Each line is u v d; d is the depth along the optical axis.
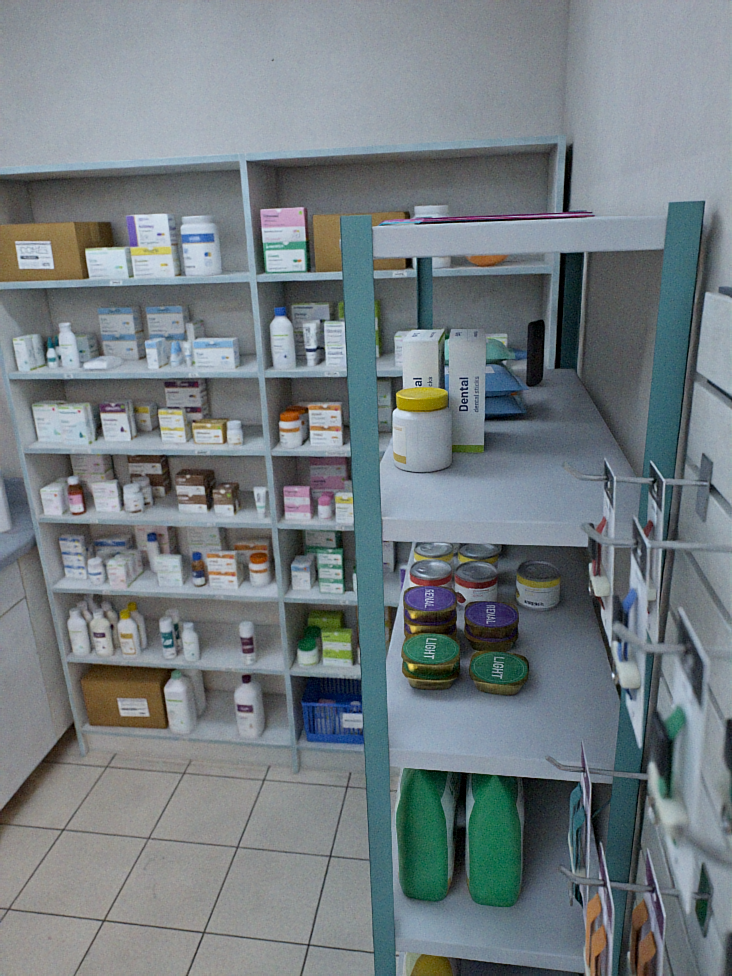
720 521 0.598
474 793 1.043
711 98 0.705
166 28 2.145
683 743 0.413
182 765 2.691
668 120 0.871
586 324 1.536
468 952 1.041
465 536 0.823
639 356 1.010
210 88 2.182
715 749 0.601
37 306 2.411
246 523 2.317
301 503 2.303
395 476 0.964
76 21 2.176
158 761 2.717
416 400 0.945
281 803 2.495
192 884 2.200
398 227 0.723
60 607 2.574
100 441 2.385
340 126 2.163
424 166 2.149
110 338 2.402
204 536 2.598
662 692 0.776
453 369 1.012
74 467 2.586
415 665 1.038
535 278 2.207
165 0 2.120
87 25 2.175
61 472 2.565
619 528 0.792
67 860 2.303
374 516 0.830
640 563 0.520
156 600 2.820
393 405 2.410
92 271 2.138
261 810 2.469
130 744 2.742
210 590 2.452
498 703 1.019
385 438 2.289
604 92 1.353
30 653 2.502
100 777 2.649
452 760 0.932
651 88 0.964
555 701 1.019
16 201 2.293
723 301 0.600
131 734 2.690
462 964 1.387
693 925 0.652
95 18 2.165
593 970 0.634
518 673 1.041
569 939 1.039
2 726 2.361
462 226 0.713
